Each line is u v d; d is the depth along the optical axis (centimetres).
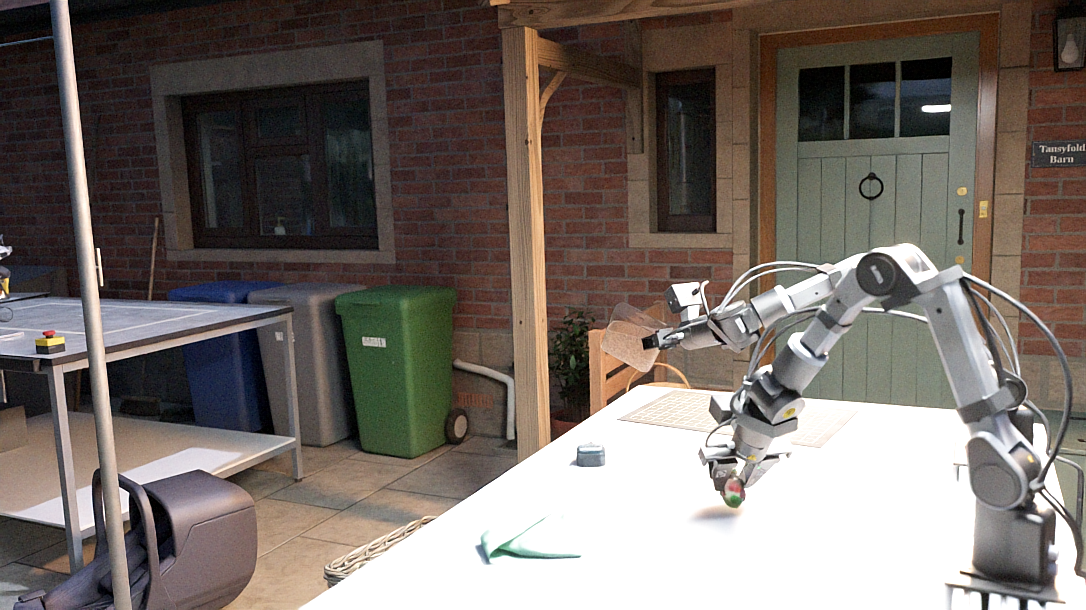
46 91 609.0
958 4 368.9
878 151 418.3
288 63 518.7
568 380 432.0
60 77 220.2
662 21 422.4
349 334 458.7
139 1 514.9
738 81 411.2
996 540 106.1
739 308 151.2
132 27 567.2
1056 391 374.3
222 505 285.6
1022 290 374.1
